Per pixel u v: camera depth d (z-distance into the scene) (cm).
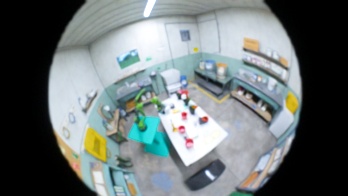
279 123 50.1
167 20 206.7
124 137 165.8
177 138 93.2
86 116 89.6
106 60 182.0
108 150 107.8
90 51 130.8
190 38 277.1
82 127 64.8
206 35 253.3
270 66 87.1
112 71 209.6
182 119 116.8
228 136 138.2
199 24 245.9
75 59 63.9
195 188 44.8
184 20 227.6
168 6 128.4
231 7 88.5
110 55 182.5
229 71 242.8
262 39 75.1
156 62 271.2
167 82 262.6
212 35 229.0
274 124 67.7
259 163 39.6
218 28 188.0
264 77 118.8
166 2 104.1
